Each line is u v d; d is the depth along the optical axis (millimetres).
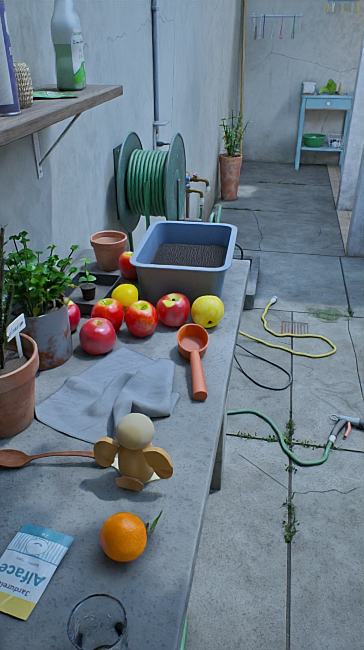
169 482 795
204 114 3719
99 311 1131
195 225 1456
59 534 708
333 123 5852
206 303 1150
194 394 953
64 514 744
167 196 1735
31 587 645
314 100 5447
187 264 1358
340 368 2516
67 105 945
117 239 1494
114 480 798
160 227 1467
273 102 5864
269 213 4546
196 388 957
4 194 1119
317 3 5317
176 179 1845
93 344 1068
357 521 1748
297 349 2663
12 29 1087
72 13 1080
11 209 1154
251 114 5972
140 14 1966
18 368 865
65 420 916
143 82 2095
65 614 618
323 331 2816
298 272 3478
